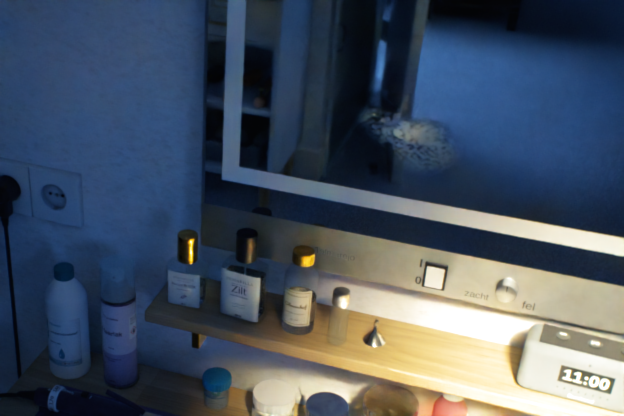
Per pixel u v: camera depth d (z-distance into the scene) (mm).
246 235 1264
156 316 1336
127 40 1262
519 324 1285
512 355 1284
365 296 1340
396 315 1340
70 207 1416
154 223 1395
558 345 1184
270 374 1466
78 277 1493
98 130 1346
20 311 1570
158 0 1220
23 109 1369
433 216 1203
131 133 1331
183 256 1305
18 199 1440
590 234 1149
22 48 1320
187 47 1239
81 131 1356
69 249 1471
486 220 1183
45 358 1520
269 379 1472
